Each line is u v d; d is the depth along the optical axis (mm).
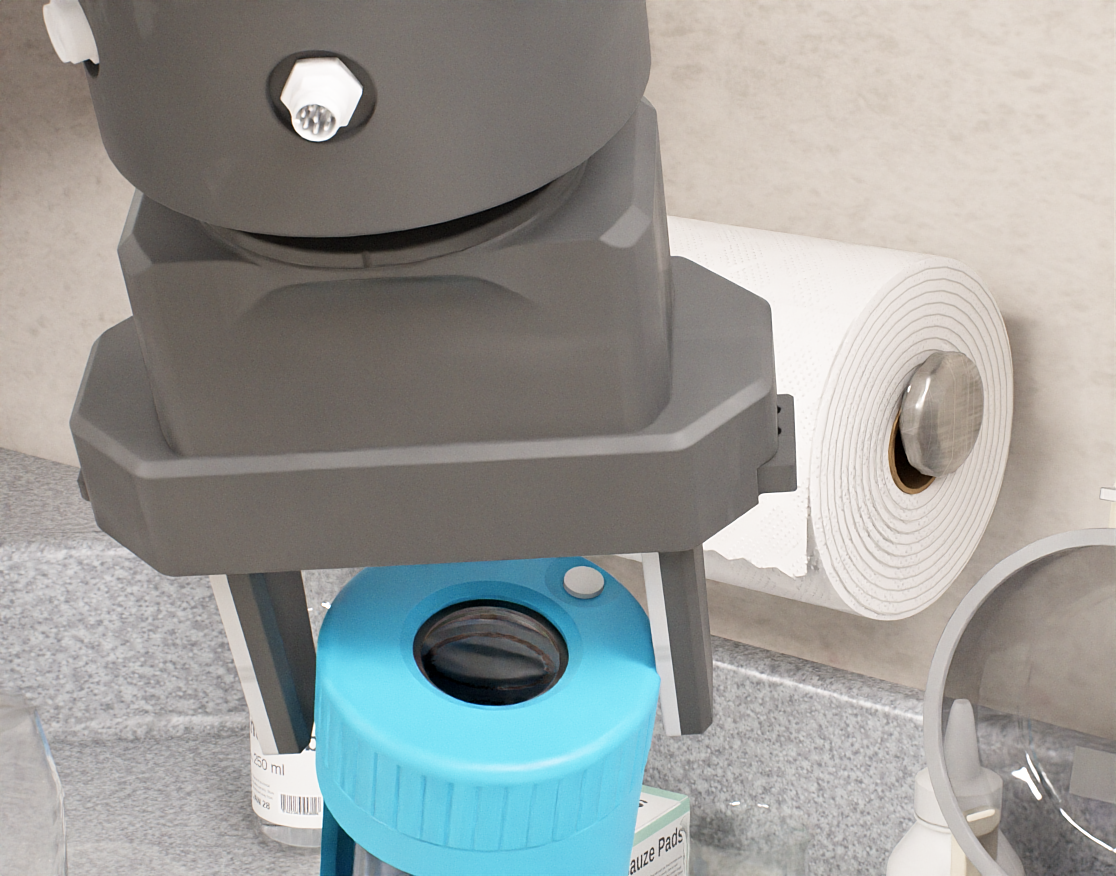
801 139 1148
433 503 452
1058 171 1075
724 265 1038
